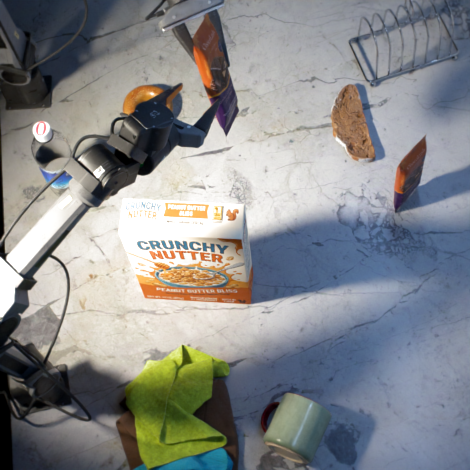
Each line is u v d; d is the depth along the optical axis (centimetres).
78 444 184.3
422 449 179.6
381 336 188.6
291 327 190.5
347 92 209.0
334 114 207.1
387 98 209.2
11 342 153.7
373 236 196.9
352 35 216.0
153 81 214.8
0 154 305.8
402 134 205.5
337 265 194.9
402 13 217.4
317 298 192.5
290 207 200.6
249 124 208.9
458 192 199.4
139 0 223.6
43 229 147.7
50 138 187.7
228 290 187.0
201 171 205.3
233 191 202.9
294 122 208.4
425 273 193.0
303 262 195.7
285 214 200.1
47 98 214.4
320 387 185.5
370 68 212.4
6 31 192.6
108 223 202.0
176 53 217.3
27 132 211.9
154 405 181.8
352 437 181.3
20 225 203.2
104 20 222.1
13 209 204.7
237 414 184.5
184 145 158.1
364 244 196.3
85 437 184.7
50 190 205.9
